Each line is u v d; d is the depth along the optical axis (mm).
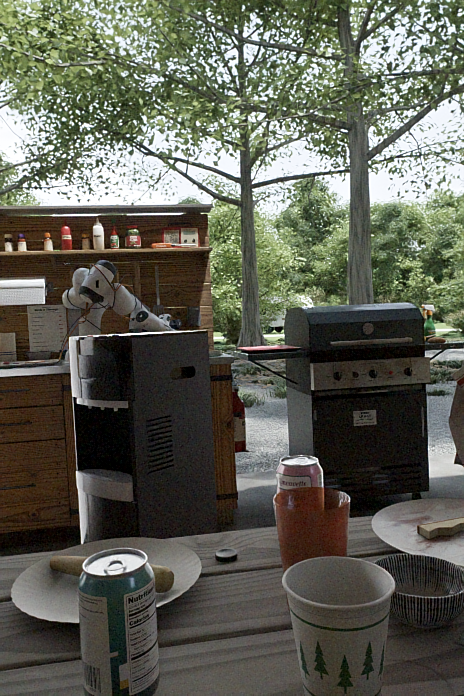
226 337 27394
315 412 2959
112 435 1974
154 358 1742
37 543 2831
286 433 5285
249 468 4092
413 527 839
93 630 459
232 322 27413
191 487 1868
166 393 1781
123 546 799
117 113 14777
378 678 438
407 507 887
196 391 1888
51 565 733
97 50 8165
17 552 2732
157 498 1750
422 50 7137
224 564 752
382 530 797
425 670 509
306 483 773
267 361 14662
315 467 785
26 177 15227
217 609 635
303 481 772
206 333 1927
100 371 1720
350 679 426
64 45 7813
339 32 10850
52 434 2730
